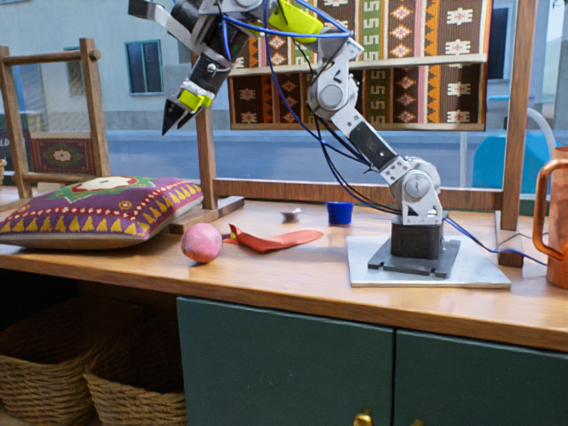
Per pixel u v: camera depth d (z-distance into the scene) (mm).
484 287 710
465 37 847
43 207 948
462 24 843
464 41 849
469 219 1085
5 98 1310
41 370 1076
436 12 854
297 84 1031
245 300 749
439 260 777
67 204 932
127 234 869
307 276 779
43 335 1349
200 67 750
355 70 976
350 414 720
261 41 986
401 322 660
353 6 905
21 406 1162
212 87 773
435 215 798
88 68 1182
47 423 1151
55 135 1308
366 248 876
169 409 965
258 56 996
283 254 889
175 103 739
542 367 598
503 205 898
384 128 986
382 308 666
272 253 897
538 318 614
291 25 726
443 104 928
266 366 758
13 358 1104
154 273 814
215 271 814
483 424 645
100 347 1159
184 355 817
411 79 942
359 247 883
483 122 908
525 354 602
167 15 741
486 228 1012
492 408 635
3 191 1609
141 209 919
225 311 762
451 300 674
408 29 877
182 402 958
